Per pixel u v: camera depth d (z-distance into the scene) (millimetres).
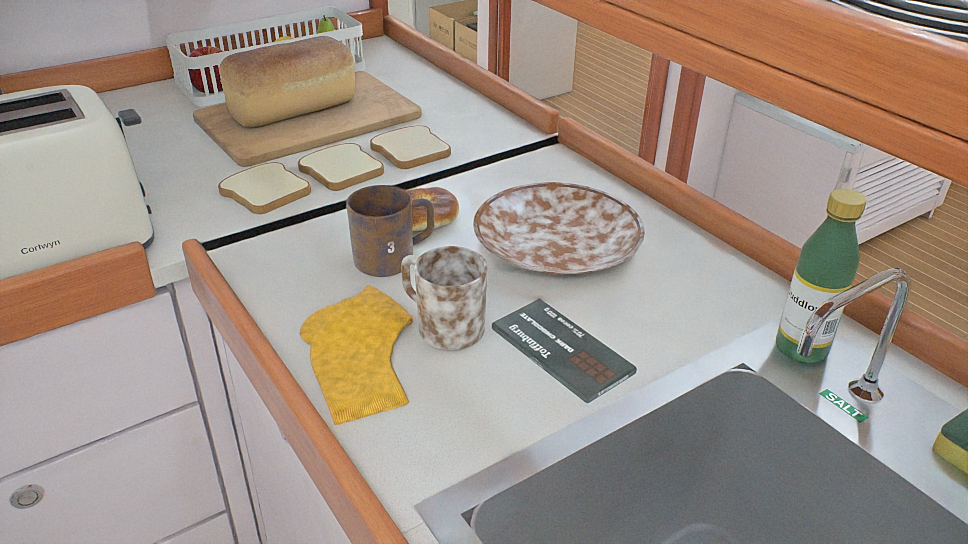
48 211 975
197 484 1298
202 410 1255
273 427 1015
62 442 1123
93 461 1166
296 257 1077
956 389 884
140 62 1519
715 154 2713
